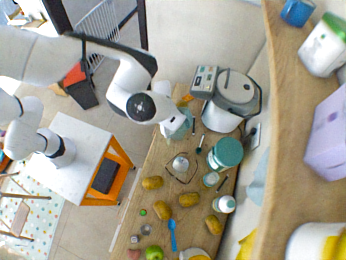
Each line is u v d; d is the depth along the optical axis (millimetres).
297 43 325
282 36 328
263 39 883
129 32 2524
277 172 195
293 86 259
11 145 433
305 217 170
